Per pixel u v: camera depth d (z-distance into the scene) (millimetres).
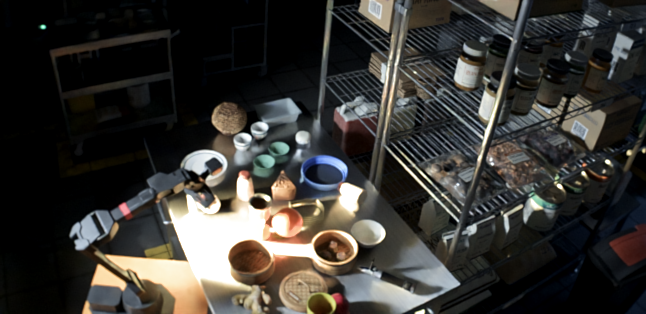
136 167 2952
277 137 2163
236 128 2084
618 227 2993
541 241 2155
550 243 2756
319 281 1536
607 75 1779
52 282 2130
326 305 1411
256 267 1563
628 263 2238
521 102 1565
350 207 1880
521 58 1815
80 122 2946
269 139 2142
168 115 3133
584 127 2105
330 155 2119
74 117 2975
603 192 2397
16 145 2868
